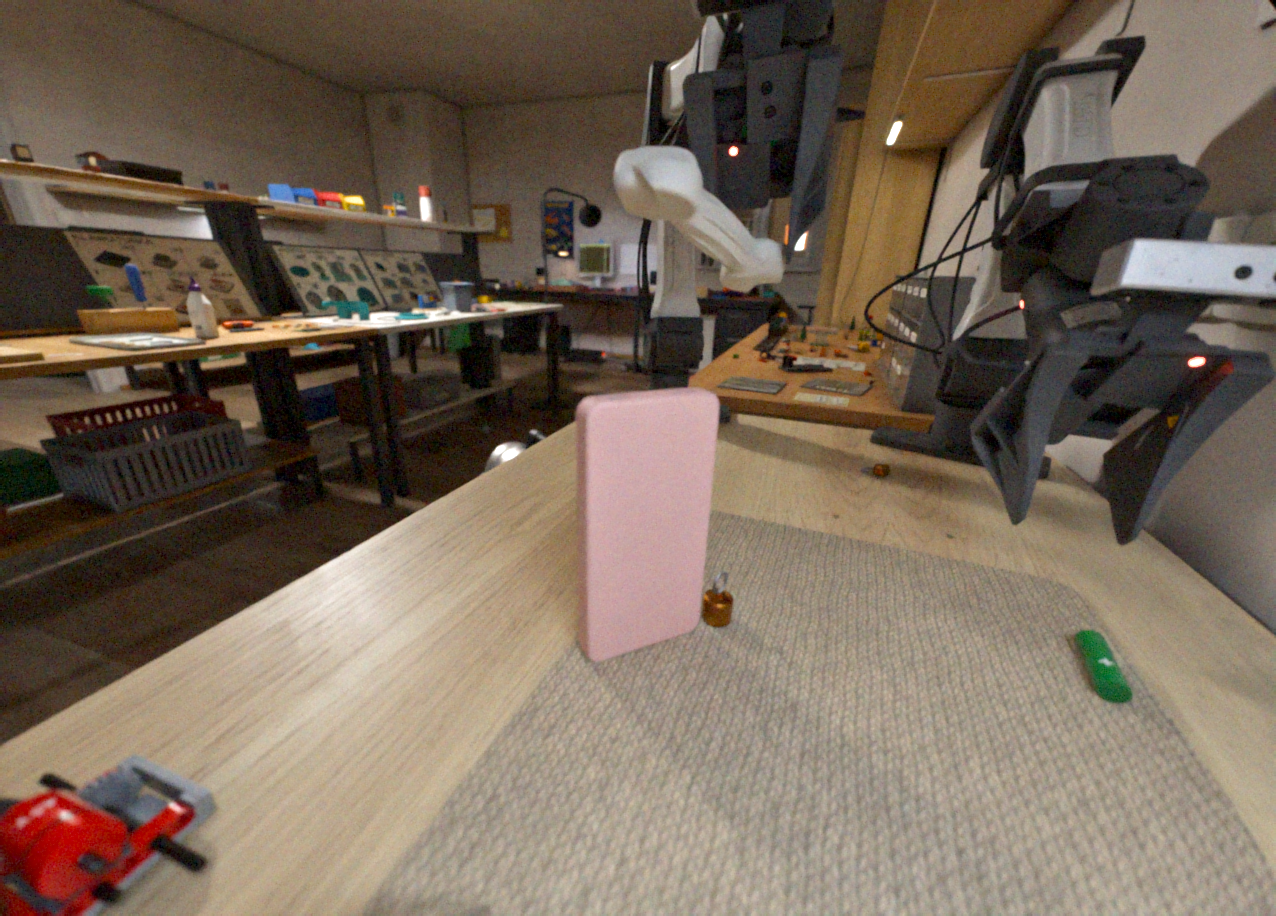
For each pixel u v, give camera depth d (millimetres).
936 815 222
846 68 4251
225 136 4228
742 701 277
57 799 185
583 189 5366
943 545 447
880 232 2191
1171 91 615
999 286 583
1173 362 315
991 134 590
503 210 5756
